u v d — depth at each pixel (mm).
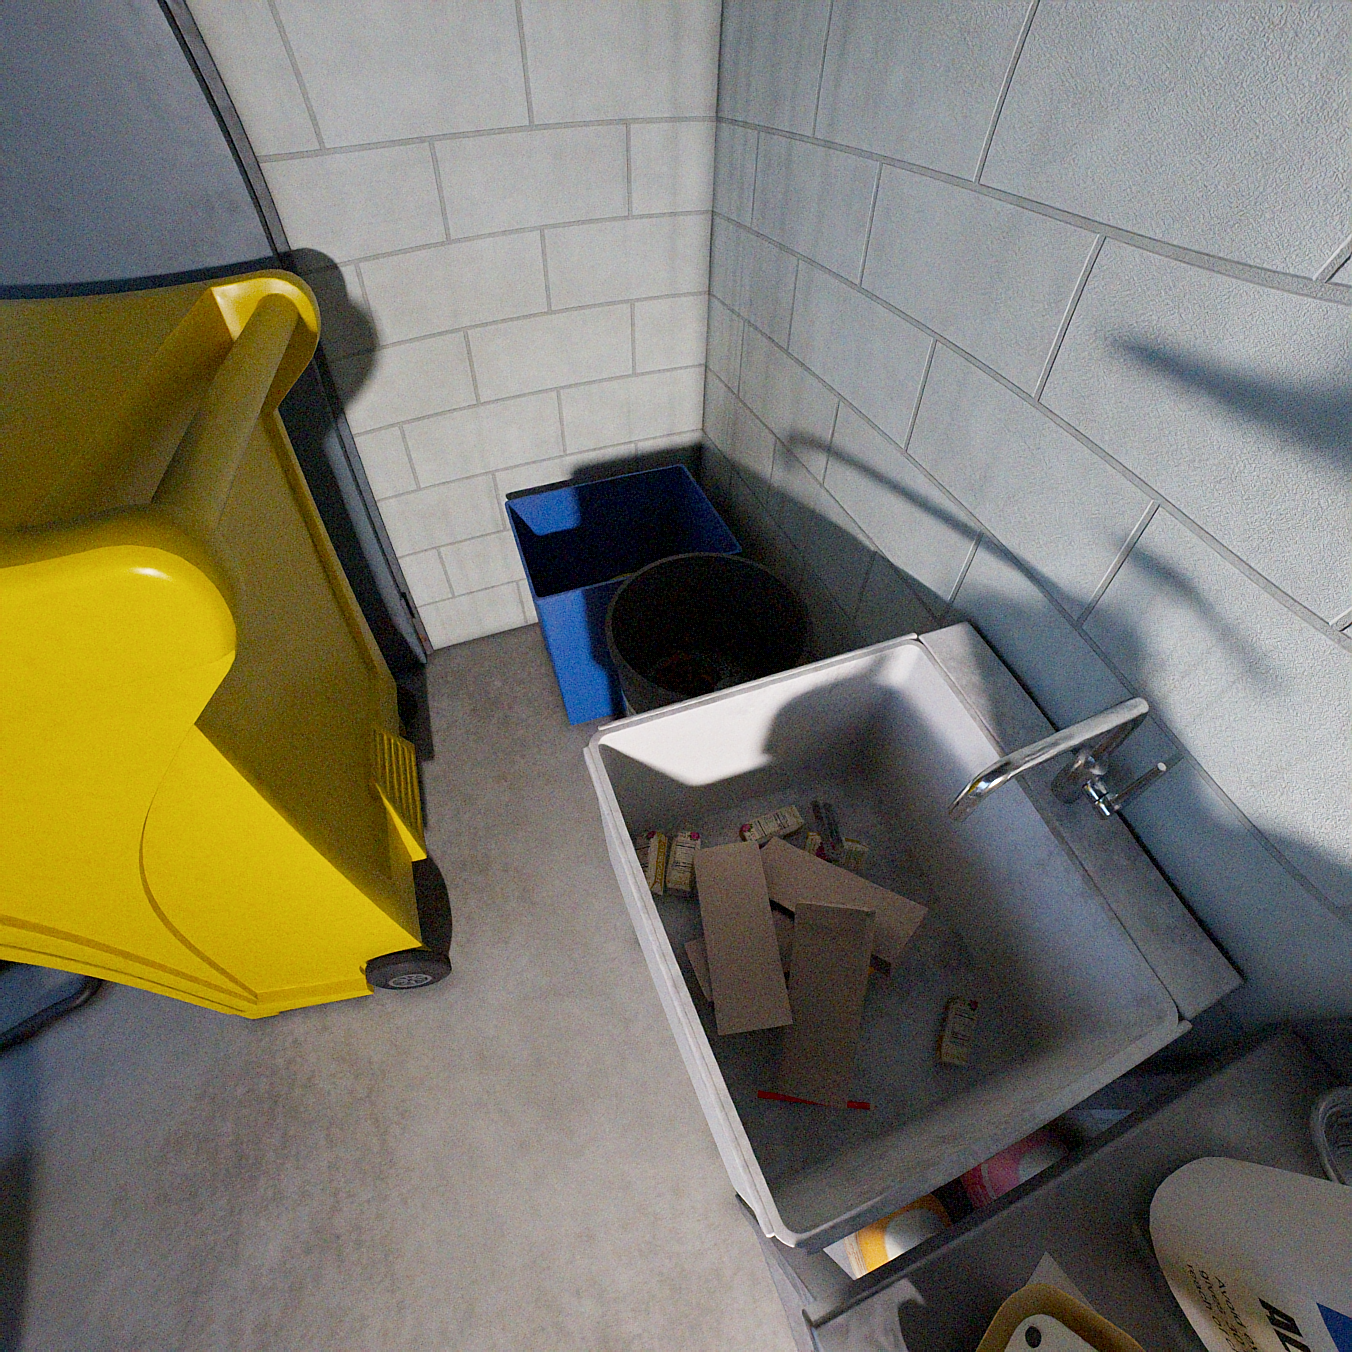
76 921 749
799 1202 550
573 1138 1162
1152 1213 421
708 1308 963
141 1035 1230
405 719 1790
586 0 904
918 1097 771
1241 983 559
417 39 872
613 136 1080
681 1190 1096
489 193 1091
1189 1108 475
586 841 1616
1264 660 491
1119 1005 613
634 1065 1267
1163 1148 457
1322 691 452
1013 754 517
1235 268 432
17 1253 1009
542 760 1769
